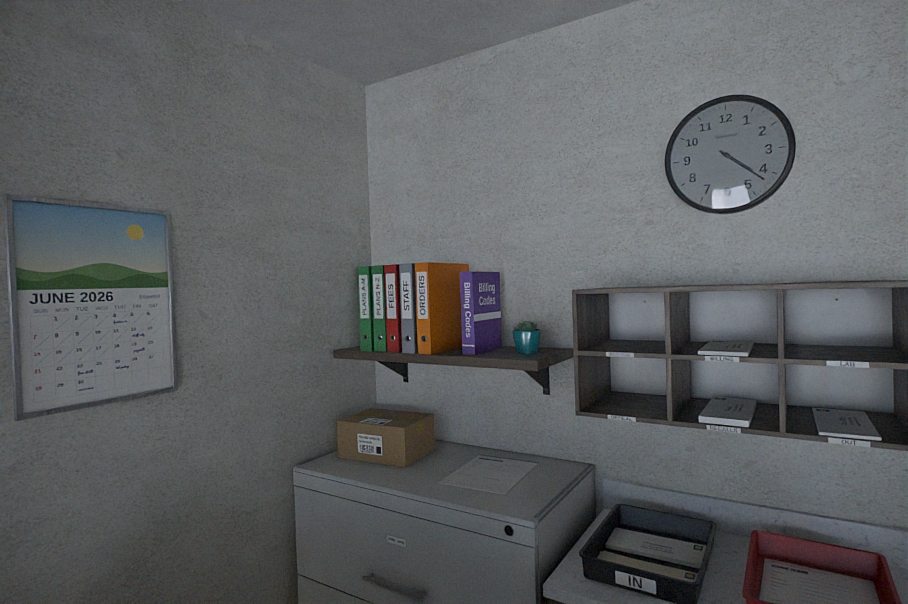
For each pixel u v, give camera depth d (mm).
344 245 2024
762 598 1144
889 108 1257
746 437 1443
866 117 1281
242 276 1644
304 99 1869
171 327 1439
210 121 1562
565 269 1707
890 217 1263
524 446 1808
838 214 1317
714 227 1469
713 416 1235
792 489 1389
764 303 1401
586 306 1446
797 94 1355
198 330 1519
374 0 1508
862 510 1311
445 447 1897
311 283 1881
